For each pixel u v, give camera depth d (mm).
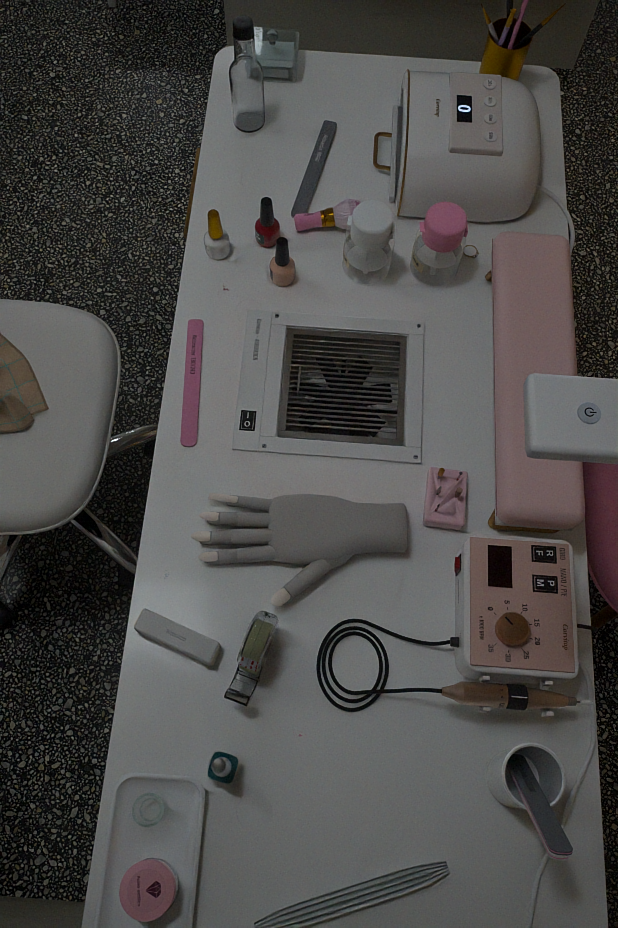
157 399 1875
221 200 1148
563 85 2249
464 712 896
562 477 902
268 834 848
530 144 1086
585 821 857
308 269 1108
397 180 1151
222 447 1009
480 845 847
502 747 883
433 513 958
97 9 2329
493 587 885
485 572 891
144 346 1926
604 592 1299
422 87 1109
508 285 994
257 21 2204
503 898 829
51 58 2258
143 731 884
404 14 2153
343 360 1129
